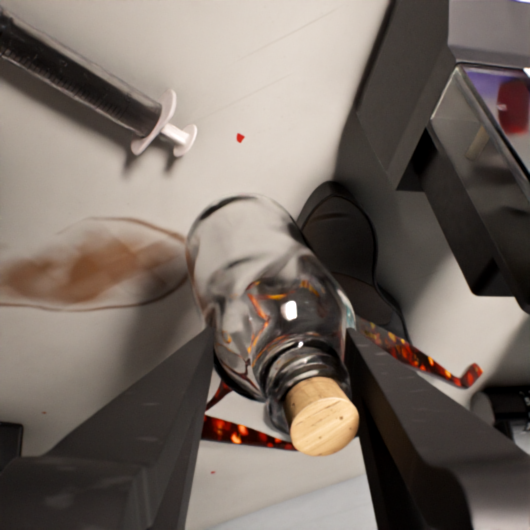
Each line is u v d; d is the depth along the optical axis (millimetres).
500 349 423
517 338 416
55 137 243
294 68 237
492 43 195
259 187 280
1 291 302
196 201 280
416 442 112
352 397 154
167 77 232
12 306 312
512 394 456
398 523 127
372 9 225
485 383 457
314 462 514
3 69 219
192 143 238
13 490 89
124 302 324
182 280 317
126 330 342
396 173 222
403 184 221
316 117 256
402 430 117
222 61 230
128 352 357
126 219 280
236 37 224
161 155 258
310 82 243
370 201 298
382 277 343
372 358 142
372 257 312
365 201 297
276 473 518
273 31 225
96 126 242
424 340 399
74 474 91
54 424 403
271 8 218
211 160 264
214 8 215
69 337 338
